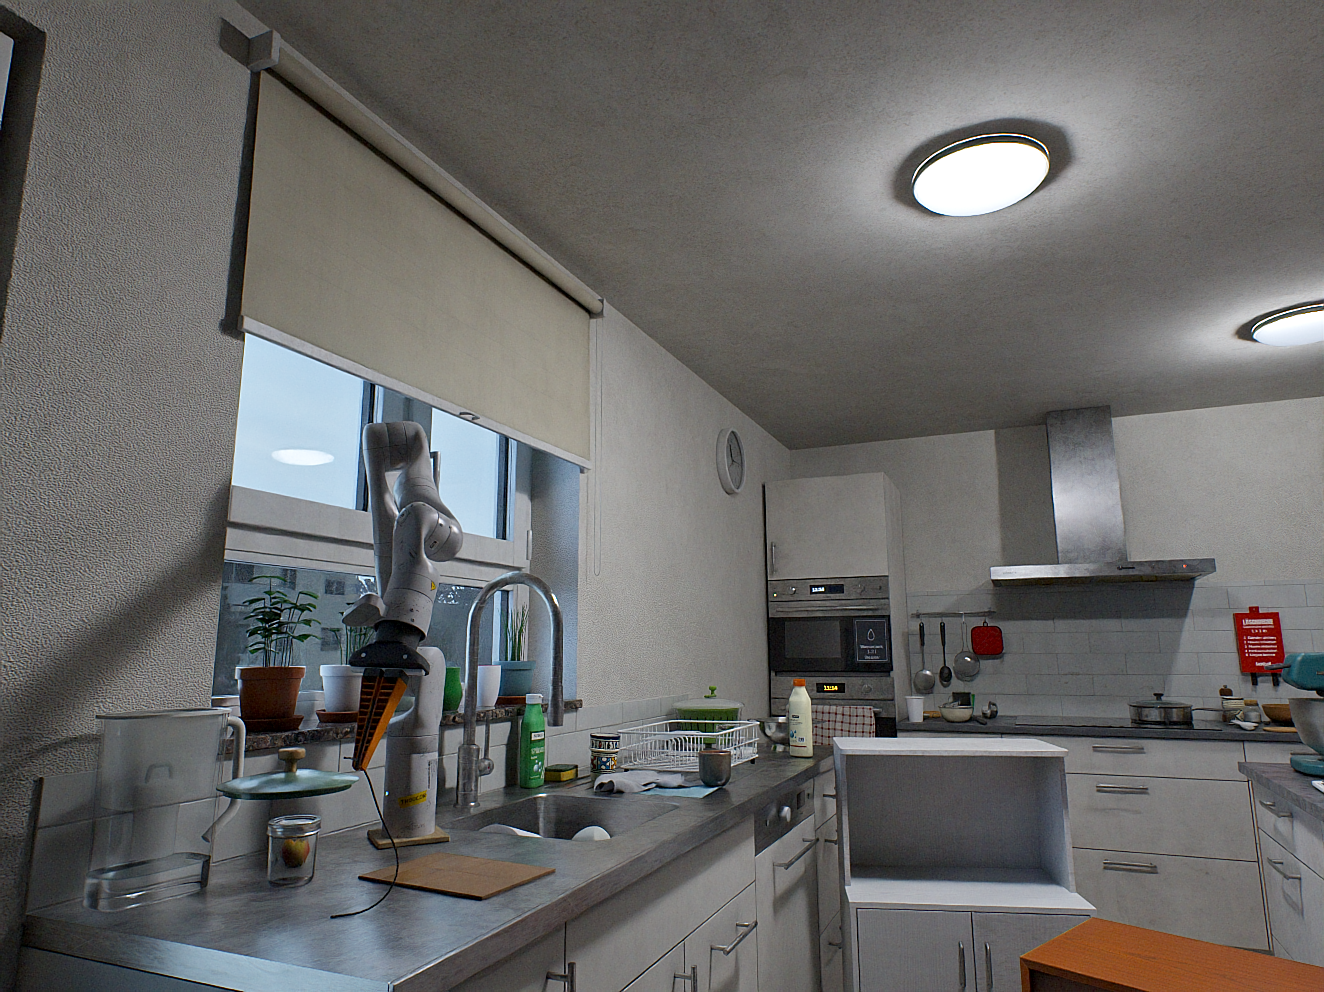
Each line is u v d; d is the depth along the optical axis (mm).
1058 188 2139
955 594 4417
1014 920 2093
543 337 2389
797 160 2010
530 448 2624
